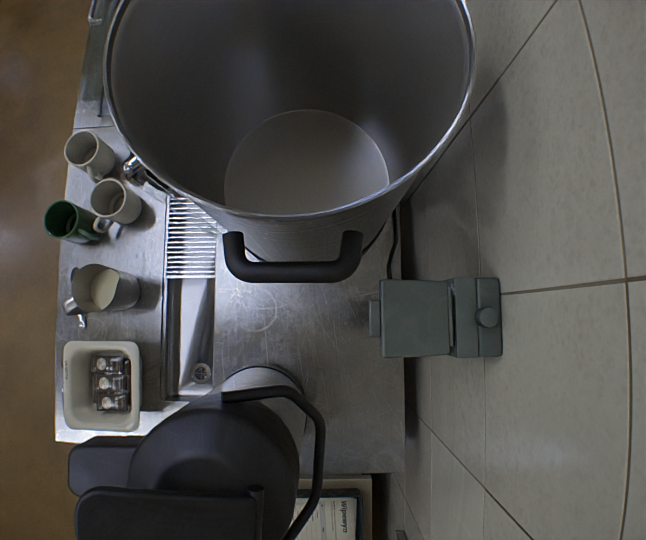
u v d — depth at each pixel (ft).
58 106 5.883
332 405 2.006
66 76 5.943
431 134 1.108
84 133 2.436
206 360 2.694
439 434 1.731
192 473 0.972
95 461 1.064
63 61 5.978
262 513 0.939
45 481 5.235
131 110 0.917
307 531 2.821
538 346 0.919
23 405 5.363
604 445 0.659
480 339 1.112
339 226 0.979
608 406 0.658
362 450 1.979
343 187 1.907
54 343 5.464
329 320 2.054
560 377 0.821
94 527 0.807
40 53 6.009
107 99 0.816
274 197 1.904
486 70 1.182
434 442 1.807
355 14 1.227
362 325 2.050
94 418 2.340
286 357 2.035
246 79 1.563
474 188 1.325
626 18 0.561
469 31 0.837
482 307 1.120
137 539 0.830
